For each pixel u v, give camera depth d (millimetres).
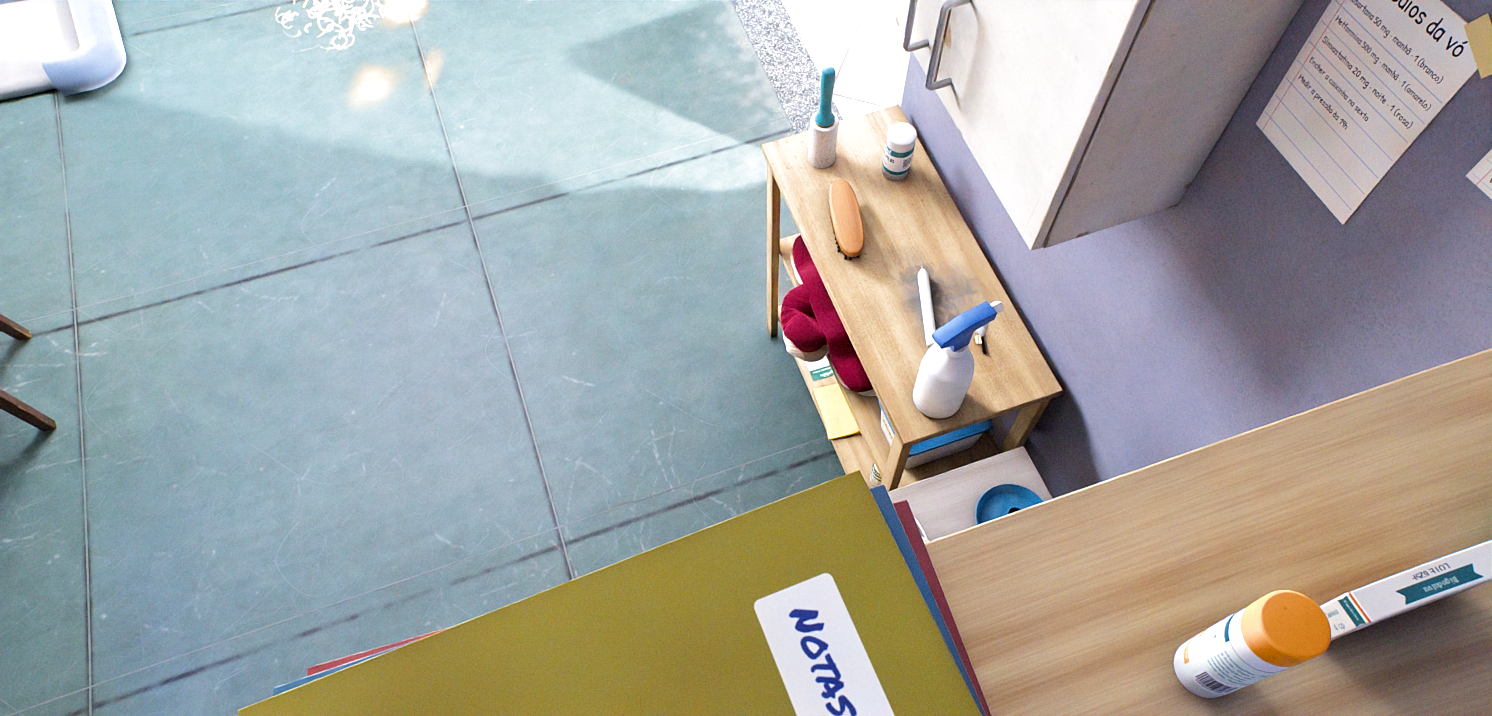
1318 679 503
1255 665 437
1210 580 527
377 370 2432
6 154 2758
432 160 2742
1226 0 898
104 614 2160
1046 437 1786
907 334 1669
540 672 474
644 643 480
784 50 2919
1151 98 990
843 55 2908
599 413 2366
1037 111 1071
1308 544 536
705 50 2926
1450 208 867
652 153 2746
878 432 1924
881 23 2965
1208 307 1219
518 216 2649
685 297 2521
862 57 2902
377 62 2916
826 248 1756
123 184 2711
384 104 2839
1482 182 833
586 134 2781
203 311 2518
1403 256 925
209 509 2268
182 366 2444
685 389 2394
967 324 1385
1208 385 1269
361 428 2358
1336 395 1060
